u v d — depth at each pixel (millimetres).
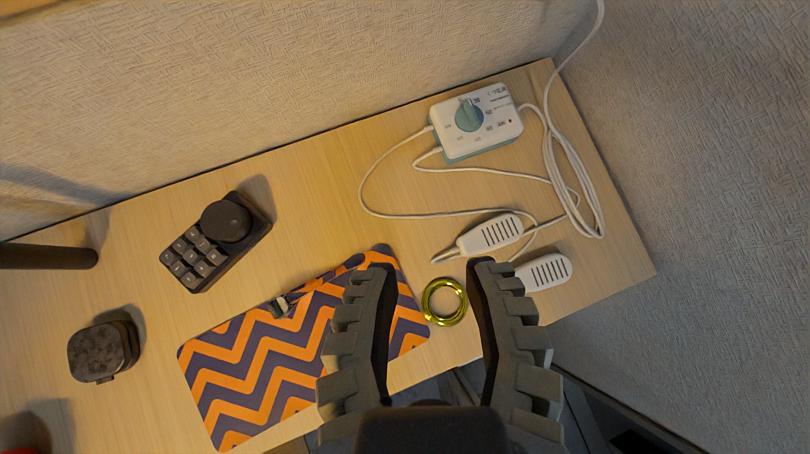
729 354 354
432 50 326
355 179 373
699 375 406
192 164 356
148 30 195
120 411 320
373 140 382
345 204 368
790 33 217
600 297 371
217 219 317
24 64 185
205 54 228
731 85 261
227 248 333
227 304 343
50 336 326
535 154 393
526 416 70
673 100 311
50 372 321
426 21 282
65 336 327
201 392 324
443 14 282
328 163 374
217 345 332
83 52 192
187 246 324
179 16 195
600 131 414
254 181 365
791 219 256
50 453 310
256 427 323
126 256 343
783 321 289
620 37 339
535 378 78
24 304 329
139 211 351
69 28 177
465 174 383
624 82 355
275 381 331
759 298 302
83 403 319
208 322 339
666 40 296
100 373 305
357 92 346
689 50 281
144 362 329
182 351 329
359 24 256
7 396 315
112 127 258
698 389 416
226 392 326
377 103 384
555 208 384
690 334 396
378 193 372
